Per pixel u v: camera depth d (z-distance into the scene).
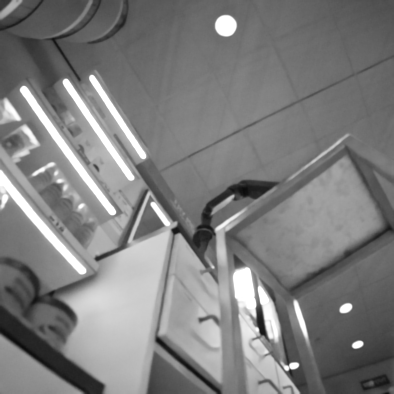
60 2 1.077
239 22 2.178
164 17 2.179
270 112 2.535
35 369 0.312
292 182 0.675
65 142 0.844
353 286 3.563
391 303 3.741
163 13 2.164
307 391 4.761
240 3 2.103
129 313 0.529
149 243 0.744
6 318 0.307
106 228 1.268
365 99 2.413
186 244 0.753
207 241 0.965
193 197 2.984
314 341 4.186
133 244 0.789
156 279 0.585
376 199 0.695
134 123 2.633
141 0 2.114
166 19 2.185
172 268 0.626
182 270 0.653
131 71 2.407
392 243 3.189
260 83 2.416
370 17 2.077
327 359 4.471
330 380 4.711
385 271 3.427
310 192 0.709
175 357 0.521
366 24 2.106
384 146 2.620
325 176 0.686
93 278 0.736
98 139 1.157
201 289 0.704
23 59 1.224
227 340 0.452
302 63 2.309
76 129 0.968
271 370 0.935
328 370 4.666
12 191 0.577
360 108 2.459
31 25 1.069
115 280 0.668
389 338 4.178
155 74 2.414
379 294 3.645
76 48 2.308
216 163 2.796
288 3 2.078
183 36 2.252
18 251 0.663
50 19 1.086
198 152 2.750
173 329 0.493
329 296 3.657
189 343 0.518
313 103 2.471
